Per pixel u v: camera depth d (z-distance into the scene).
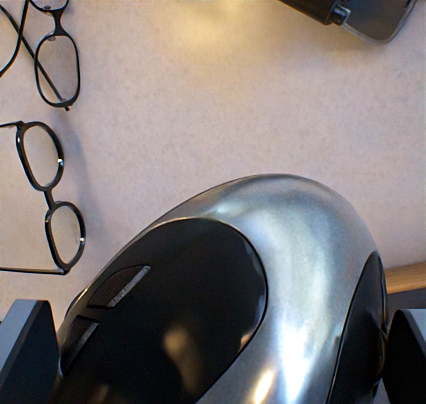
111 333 0.109
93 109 0.383
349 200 0.327
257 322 0.096
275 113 0.326
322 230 0.108
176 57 0.339
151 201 0.393
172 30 0.333
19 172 0.442
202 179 0.367
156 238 0.112
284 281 0.100
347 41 0.290
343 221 0.112
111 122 0.381
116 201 0.408
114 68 0.362
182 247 0.107
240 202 0.110
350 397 0.098
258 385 0.091
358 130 0.308
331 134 0.316
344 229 0.111
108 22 0.350
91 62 0.368
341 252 0.107
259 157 0.342
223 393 0.092
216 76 0.333
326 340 0.096
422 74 0.280
